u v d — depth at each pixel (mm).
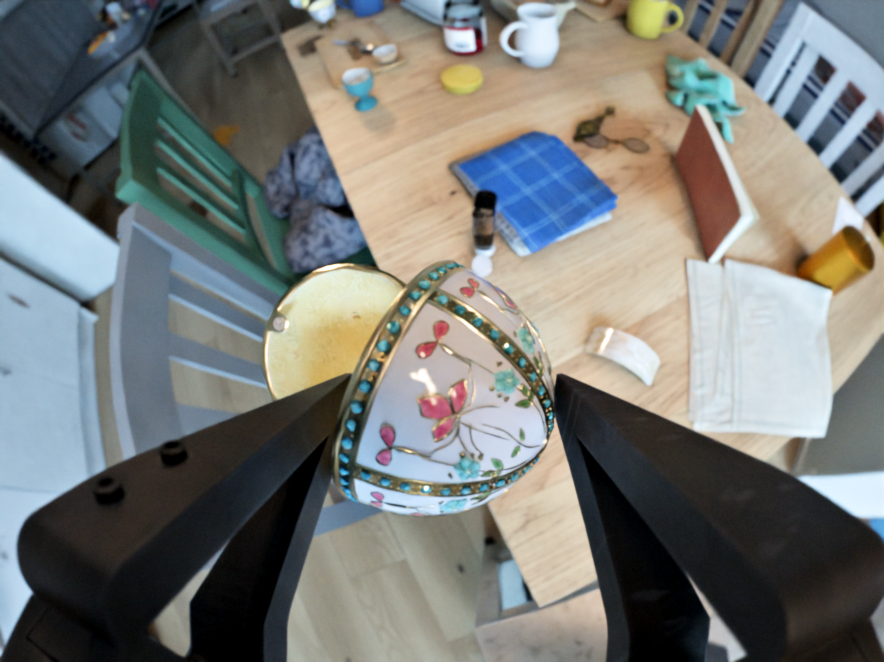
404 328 69
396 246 487
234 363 496
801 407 342
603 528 64
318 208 783
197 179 1682
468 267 464
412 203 506
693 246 434
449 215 492
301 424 70
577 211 441
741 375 370
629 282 431
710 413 366
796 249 410
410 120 563
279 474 62
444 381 67
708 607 385
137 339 331
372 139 559
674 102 506
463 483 70
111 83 1905
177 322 1405
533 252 459
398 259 480
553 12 502
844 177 885
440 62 610
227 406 1254
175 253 430
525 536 358
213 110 1891
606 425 65
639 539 61
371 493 73
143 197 417
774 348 372
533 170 471
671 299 417
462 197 499
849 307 369
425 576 1001
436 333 69
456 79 565
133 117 472
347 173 543
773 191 444
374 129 566
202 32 2469
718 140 360
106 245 1330
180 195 1665
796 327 373
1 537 580
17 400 863
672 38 587
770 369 365
